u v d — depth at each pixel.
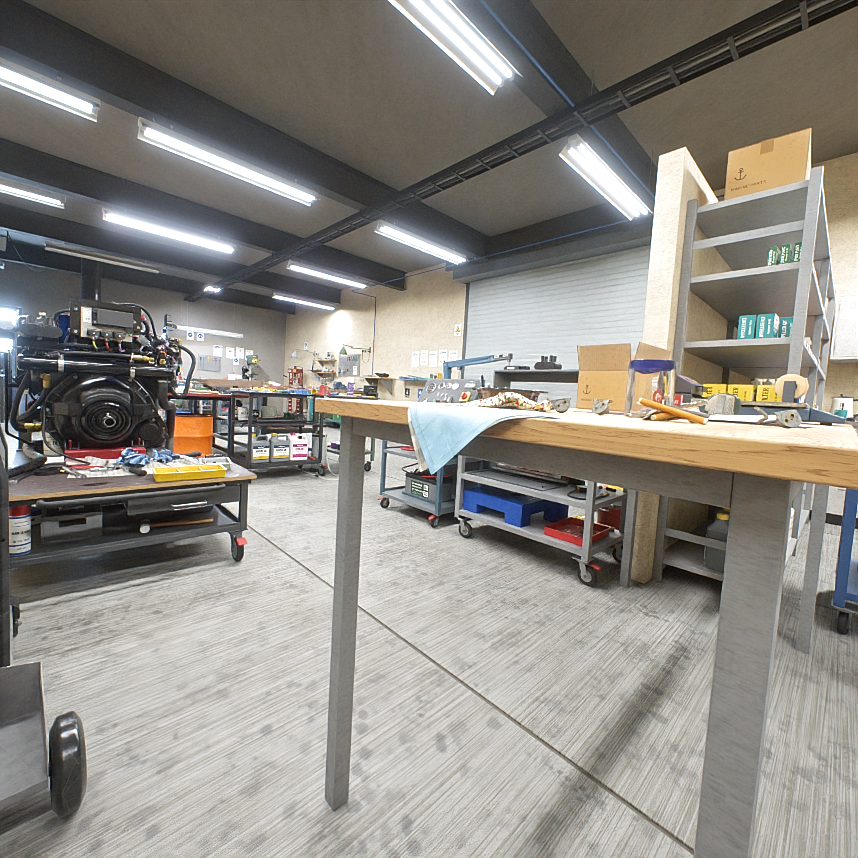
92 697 1.162
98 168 4.884
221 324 11.203
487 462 3.175
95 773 0.941
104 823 0.837
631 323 5.136
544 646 1.529
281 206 5.627
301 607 1.701
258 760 0.997
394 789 0.944
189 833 0.828
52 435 2.167
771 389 1.872
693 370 2.416
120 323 2.167
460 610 1.751
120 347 2.176
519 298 6.327
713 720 0.386
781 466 0.320
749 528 0.366
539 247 5.652
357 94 3.412
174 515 2.169
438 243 5.720
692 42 2.748
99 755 0.986
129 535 1.877
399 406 0.657
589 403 1.522
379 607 1.737
